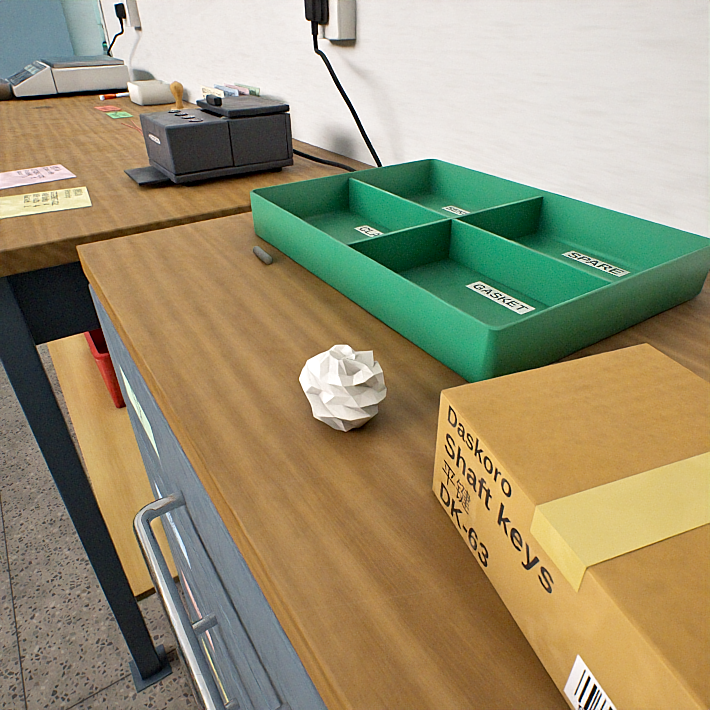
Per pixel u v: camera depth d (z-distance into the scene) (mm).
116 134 1130
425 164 640
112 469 1282
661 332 382
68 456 756
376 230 555
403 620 204
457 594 213
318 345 372
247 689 449
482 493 207
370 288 394
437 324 339
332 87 917
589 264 476
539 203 527
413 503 252
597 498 175
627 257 471
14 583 1253
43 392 696
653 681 136
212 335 385
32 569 1284
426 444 286
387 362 353
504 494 191
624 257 474
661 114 490
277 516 246
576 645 166
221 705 283
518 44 591
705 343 369
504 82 622
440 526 241
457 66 673
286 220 480
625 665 146
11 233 627
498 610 207
